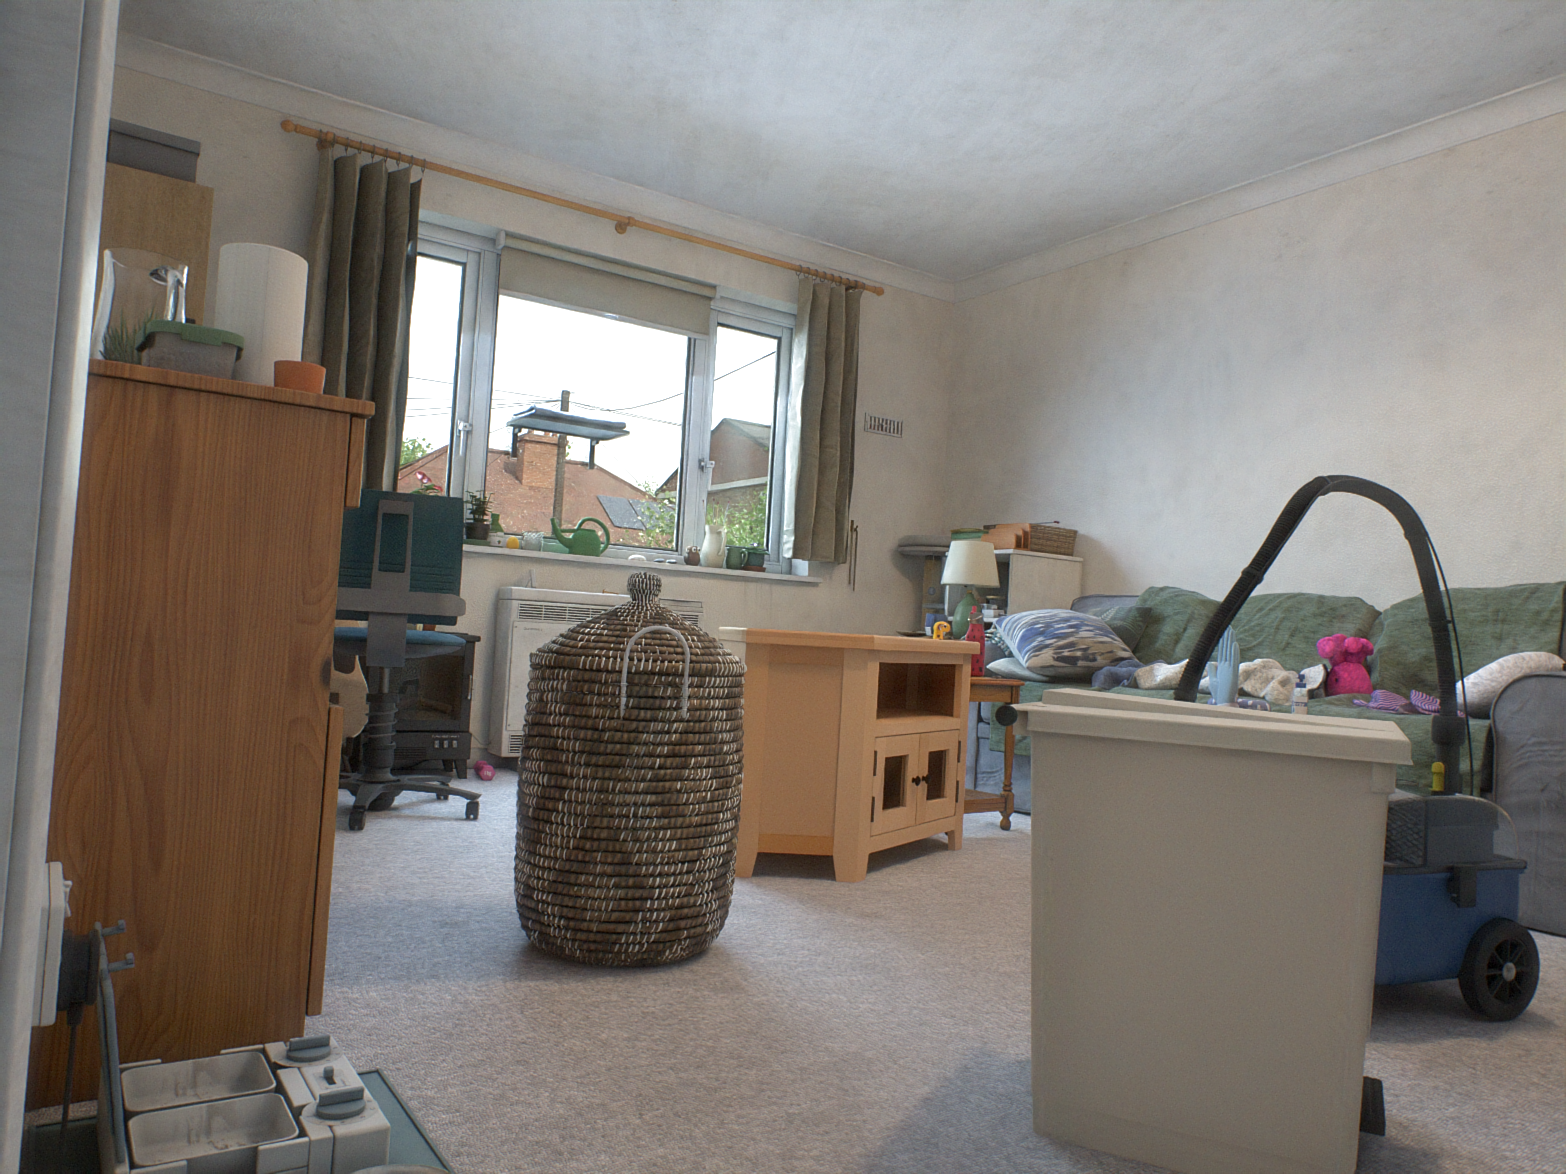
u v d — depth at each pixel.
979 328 5.492
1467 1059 1.677
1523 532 3.403
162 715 1.316
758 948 2.048
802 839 2.644
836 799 2.652
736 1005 1.729
